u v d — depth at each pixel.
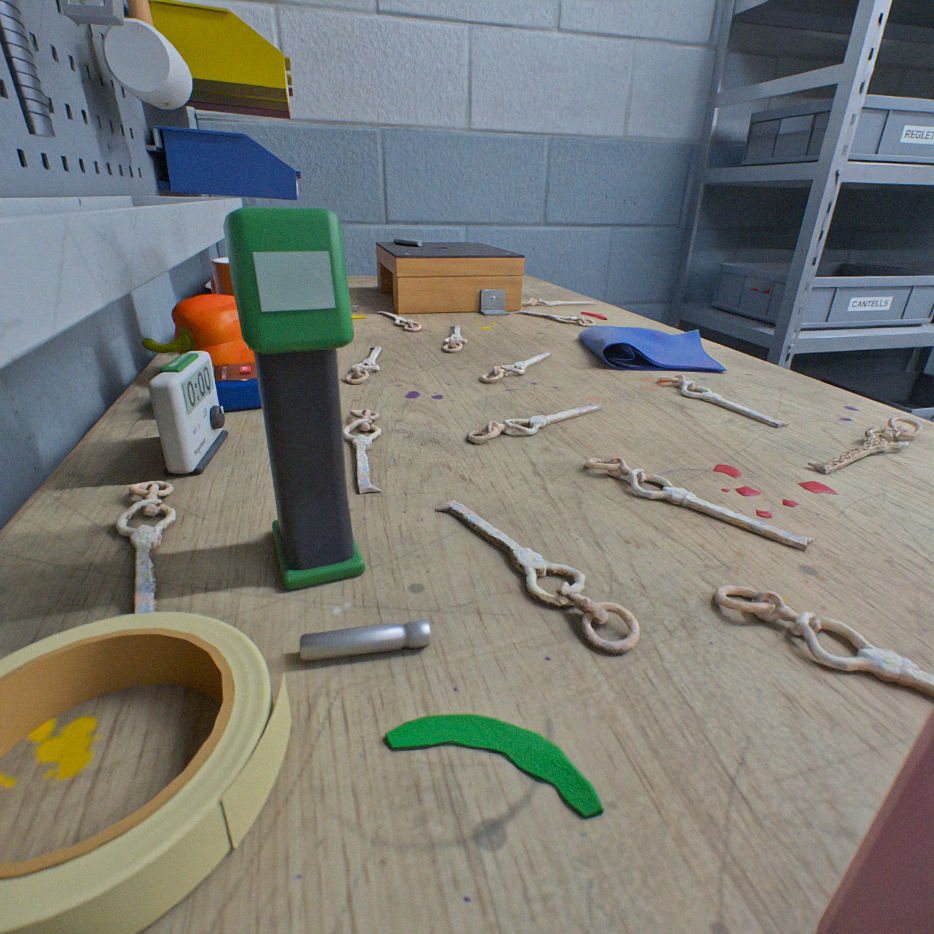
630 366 0.601
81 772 0.175
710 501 0.342
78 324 0.481
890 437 0.427
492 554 0.286
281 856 0.154
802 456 0.406
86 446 0.396
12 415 0.365
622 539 0.302
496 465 0.382
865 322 1.322
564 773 0.176
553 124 1.331
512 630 0.236
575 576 0.264
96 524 0.304
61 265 0.149
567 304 0.961
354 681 0.210
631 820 0.165
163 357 0.610
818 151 1.183
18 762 0.178
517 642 0.230
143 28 0.473
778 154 1.283
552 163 1.368
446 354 0.646
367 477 0.351
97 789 0.170
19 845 0.155
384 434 0.427
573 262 1.486
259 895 0.145
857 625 0.244
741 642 0.233
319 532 0.258
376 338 0.711
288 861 0.153
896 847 0.113
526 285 1.171
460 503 0.333
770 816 0.167
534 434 0.433
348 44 1.166
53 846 0.155
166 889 0.138
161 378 0.331
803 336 1.246
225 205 0.475
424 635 0.221
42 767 0.176
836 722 0.198
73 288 0.155
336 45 1.162
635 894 0.147
